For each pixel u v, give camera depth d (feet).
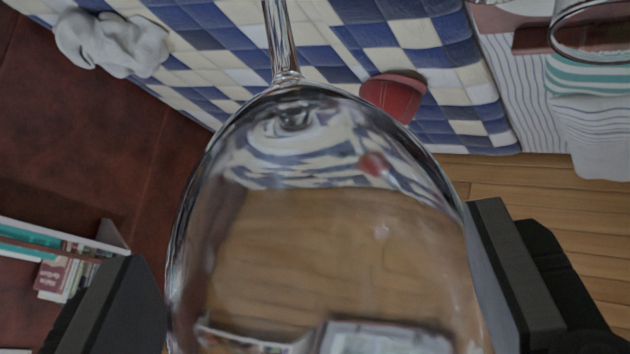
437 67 4.542
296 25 4.503
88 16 5.000
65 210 6.456
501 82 4.818
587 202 6.057
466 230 0.383
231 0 4.365
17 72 5.868
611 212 5.937
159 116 7.562
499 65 4.553
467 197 6.645
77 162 6.538
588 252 5.915
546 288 0.291
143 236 7.488
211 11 4.587
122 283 0.365
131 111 7.150
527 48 2.139
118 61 5.065
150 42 5.045
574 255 5.964
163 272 7.863
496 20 2.162
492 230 0.336
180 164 7.973
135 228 7.358
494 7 2.087
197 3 4.526
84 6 5.034
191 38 5.140
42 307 6.322
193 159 8.196
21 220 6.024
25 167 6.013
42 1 5.140
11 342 6.057
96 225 6.833
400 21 4.027
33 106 6.038
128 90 7.086
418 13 3.878
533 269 0.303
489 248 0.323
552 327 0.270
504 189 6.480
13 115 5.863
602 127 4.528
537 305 0.283
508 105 5.216
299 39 4.714
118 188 7.068
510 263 0.310
